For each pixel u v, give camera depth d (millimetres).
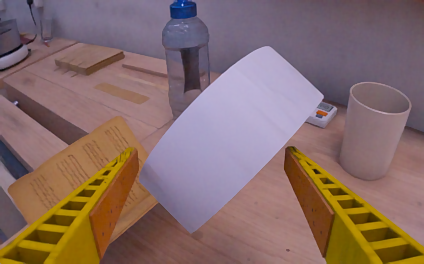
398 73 536
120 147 428
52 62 986
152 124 616
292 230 392
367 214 90
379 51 541
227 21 725
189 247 379
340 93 642
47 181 354
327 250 96
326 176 119
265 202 436
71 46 1117
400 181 445
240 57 758
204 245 381
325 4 561
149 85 762
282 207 426
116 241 387
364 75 586
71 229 81
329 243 95
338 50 596
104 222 103
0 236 1417
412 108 549
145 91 737
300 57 660
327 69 634
